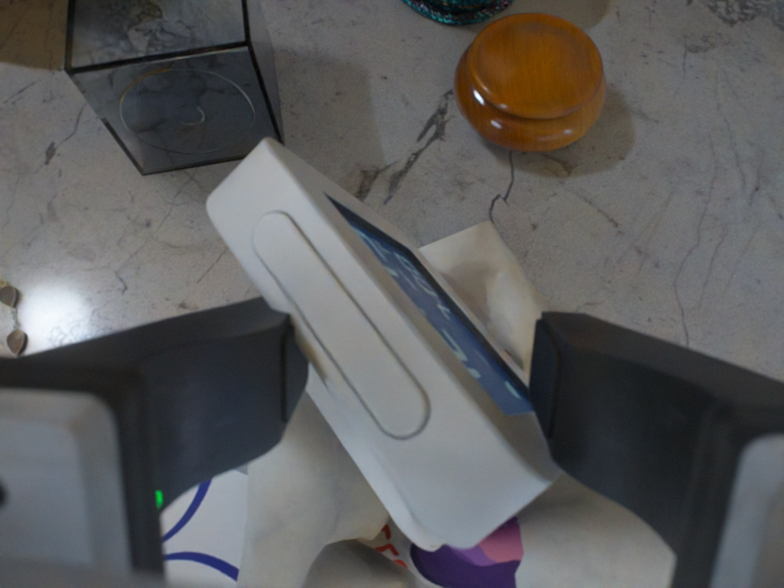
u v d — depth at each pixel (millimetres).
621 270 279
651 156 304
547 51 278
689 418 75
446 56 332
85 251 289
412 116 317
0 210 299
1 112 324
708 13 342
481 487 86
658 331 267
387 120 316
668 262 280
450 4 328
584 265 281
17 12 354
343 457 186
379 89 324
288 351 97
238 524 240
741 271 278
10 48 342
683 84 322
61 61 337
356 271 98
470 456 86
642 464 83
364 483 188
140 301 278
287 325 100
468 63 287
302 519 176
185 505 243
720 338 265
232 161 308
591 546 173
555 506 191
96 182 304
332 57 334
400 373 91
